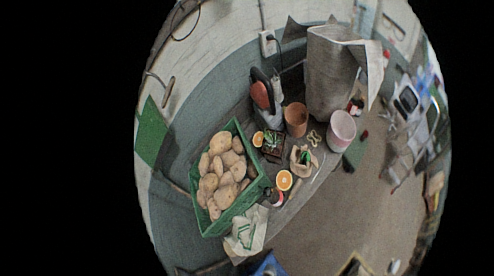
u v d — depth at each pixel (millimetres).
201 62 261
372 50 310
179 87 219
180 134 317
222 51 313
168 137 199
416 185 992
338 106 499
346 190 1235
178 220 348
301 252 991
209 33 213
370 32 1127
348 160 1216
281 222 423
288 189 478
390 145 1416
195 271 213
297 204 451
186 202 508
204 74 304
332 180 1300
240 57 400
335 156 525
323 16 511
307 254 976
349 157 1226
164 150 190
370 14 849
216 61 319
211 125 477
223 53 323
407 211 880
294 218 1157
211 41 243
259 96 421
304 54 674
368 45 308
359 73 1985
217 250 619
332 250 965
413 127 1553
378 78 284
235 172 396
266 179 392
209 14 155
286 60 611
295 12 402
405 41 550
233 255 305
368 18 950
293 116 600
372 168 1304
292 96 690
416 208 801
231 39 309
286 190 446
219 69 353
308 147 550
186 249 275
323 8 456
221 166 367
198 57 235
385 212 1017
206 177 314
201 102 361
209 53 269
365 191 1196
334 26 361
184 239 313
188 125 346
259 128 608
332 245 991
